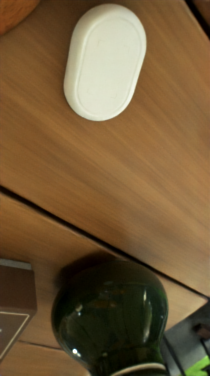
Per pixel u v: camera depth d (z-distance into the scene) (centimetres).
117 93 14.4
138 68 13.9
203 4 13.7
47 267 22.0
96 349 17.9
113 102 14.6
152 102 16.1
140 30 12.9
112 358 17.3
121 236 22.1
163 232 23.0
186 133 18.0
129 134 17.0
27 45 12.9
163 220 22.2
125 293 18.6
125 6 13.0
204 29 15.4
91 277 19.5
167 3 13.3
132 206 20.5
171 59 15.0
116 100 14.6
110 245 23.4
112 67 13.6
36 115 15.0
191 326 213.3
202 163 19.7
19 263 20.6
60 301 19.7
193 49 14.9
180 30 14.2
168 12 13.6
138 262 25.2
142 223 21.8
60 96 14.7
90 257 22.5
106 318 18.0
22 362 30.0
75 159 17.1
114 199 19.7
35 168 16.8
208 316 210.5
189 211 22.3
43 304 24.7
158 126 17.2
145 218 21.5
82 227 20.5
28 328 26.3
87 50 12.8
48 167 16.9
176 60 15.1
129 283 19.1
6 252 20.0
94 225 20.7
